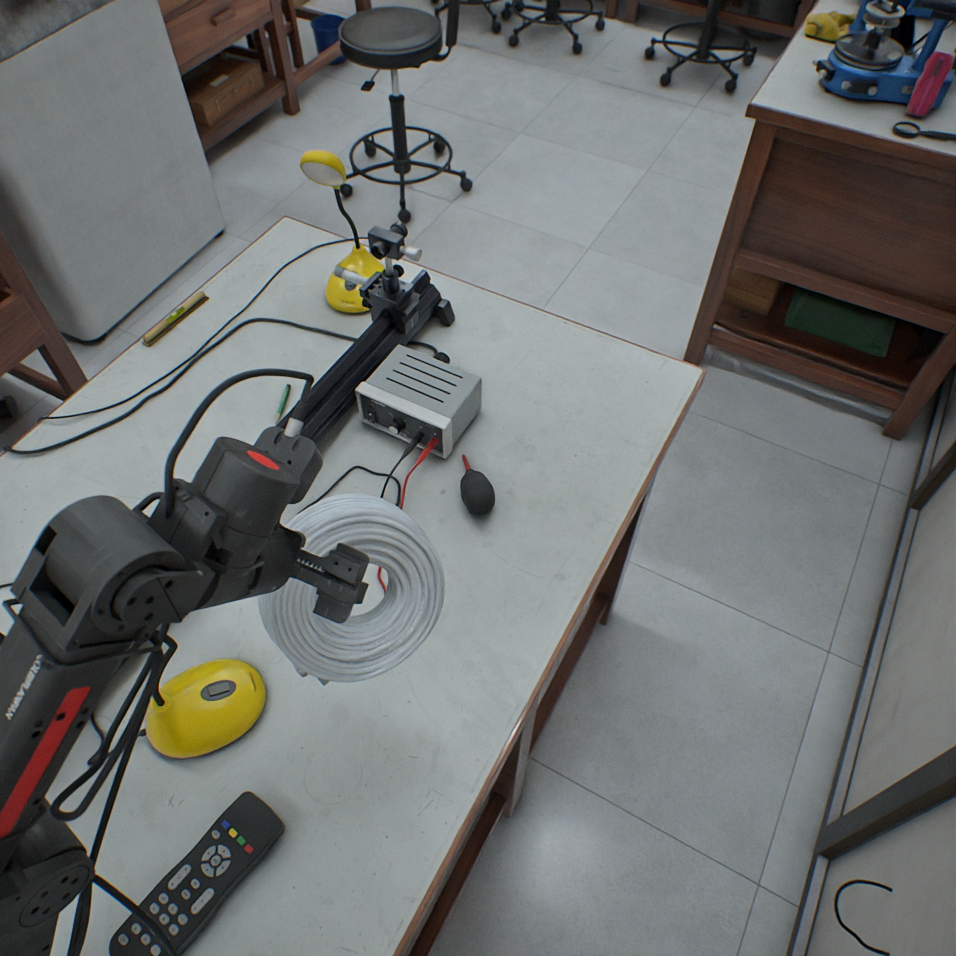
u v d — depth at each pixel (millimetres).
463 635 1010
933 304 2029
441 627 1016
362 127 3420
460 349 1330
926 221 1890
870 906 1320
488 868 1637
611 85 3653
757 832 1681
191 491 486
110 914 816
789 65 1948
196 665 984
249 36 3711
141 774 903
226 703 917
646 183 3166
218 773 904
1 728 445
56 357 2062
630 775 1753
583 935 1564
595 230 2975
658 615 1993
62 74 2111
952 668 1426
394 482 1159
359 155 3284
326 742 926
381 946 800
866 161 1825
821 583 2051
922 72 1750
